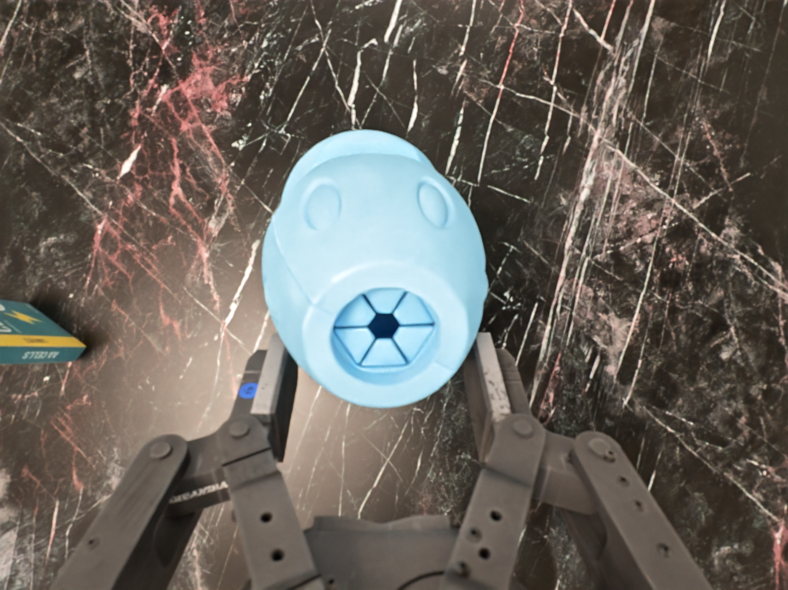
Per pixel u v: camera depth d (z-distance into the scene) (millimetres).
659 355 409
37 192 436
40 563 401
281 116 440
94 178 437
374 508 400
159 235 430
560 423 405
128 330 421
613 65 439
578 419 405
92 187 436
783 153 426
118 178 436
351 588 105
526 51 442
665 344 410
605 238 421
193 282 424
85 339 421
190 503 136
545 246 422
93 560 109
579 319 414
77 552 111
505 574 102
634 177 427
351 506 401
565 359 410
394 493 401
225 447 133
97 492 406
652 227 421
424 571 108
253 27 450
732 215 421
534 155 431
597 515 139
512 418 141
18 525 405
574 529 137
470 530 109
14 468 410
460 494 400
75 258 429
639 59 439
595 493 124
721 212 422
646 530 115
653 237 420
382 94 440
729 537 392
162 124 441
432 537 114
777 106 431
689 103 433
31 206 435
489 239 423
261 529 109
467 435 405
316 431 408
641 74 437
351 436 407
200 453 137
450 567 103
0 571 401
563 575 392
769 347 408
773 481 396
